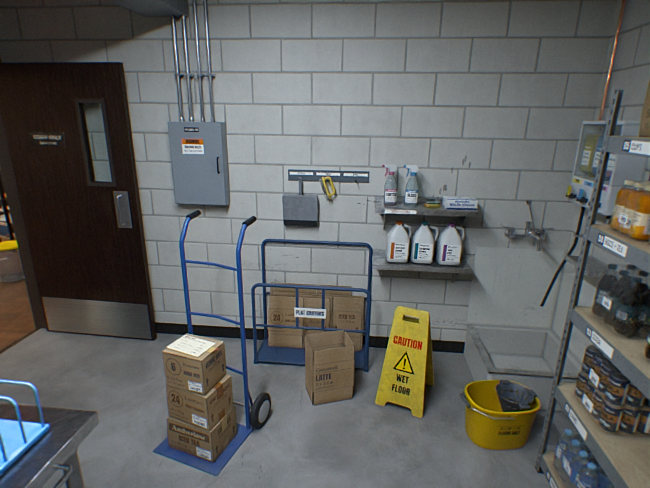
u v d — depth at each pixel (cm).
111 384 271.0
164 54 271.6
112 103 271.9
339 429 234.3
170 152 279.6
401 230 274.1
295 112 273.8
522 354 303.0
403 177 279.0
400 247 274.1
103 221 298.7
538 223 278.8
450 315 305.3
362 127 272.2
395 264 276.8
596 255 246.7
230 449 218.2
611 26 240.9
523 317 299.2
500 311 299.6
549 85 253.4
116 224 297.9
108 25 269.8
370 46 257.4
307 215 286.6
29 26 275.2
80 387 267.6
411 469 208.1
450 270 272.0
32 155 291.1
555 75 251.5
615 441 158.6
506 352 303.8
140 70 276.2
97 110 287.2
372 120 270.3
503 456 216.9
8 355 302.2
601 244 160.3
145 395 260.7
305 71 265.7
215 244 308.0
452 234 270.2
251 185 291.7
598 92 251.8
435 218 285.0
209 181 282.8
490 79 255.8
